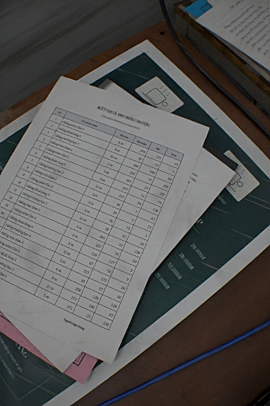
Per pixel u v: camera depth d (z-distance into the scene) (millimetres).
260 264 408
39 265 379
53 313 363
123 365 360
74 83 458
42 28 465
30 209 400
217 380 365
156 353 376
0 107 539
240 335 381
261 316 388
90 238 389
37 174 415
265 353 374
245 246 401
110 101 448
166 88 473
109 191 407
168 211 399
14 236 390
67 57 546
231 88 489
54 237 390
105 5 502
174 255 399
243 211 415
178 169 416
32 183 411
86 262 381
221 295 396
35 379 354
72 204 402
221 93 486
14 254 383
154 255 383
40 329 357
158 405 357
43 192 407
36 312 363
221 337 381
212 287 387
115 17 537
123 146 426
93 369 358
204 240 404
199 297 383
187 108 462
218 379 365
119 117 440
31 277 375
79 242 388
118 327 358
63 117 440
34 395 348
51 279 374
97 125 436
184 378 366
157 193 406
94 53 579
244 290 398
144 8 559
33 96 486
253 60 471
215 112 460
